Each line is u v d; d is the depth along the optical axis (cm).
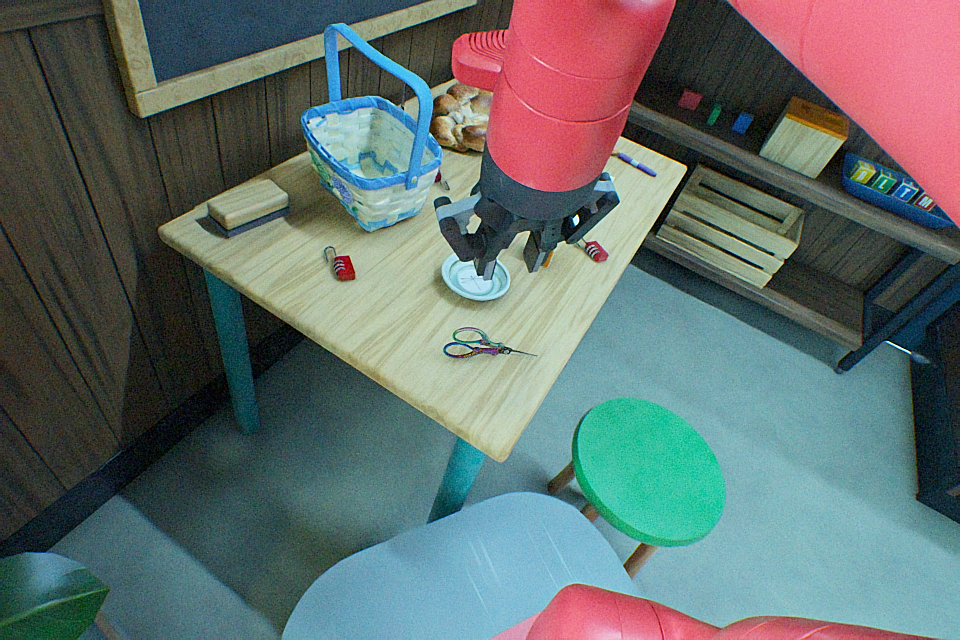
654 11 21.6
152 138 67.5
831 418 143.2
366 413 117.2
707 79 156.6
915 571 116.5
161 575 88.9
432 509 82.9
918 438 142.6
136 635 82.8
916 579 115.2
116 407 85.5
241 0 67.1
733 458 127.9
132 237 72.0
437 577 68.6
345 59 90.7
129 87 60.3
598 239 88.3
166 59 62.6
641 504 81.2
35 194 58.4
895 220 130.0
